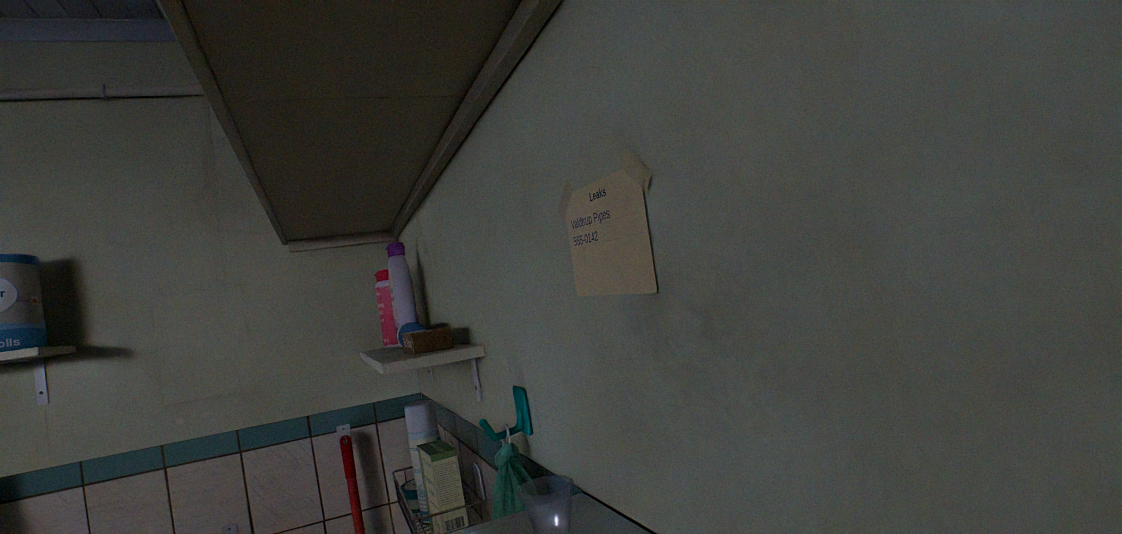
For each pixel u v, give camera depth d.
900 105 0.192
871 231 0.209
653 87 0.327
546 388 0.560
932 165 0.184
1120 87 0.136
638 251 0.364
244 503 1.227
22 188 1.136
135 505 1.148
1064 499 0.159
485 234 0.688
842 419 0.232
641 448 0.397
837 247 0.225
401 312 1.086
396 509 1.350
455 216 0.820
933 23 0.177
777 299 0.259
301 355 1.312
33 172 1.147
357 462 1.330
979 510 0.183
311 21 0.419
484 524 0.461
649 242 0.351
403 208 1.139
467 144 0.712
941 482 0.195
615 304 0.406
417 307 1.269
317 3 0.397
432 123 0.693
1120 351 0.143
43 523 1.083
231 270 1.275
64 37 1.190
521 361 0.623
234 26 0.406
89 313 1.158
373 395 1.363
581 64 0.405
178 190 1.252
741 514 0.302
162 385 1.195
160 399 1.190
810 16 0.221
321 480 1.294
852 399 0.227
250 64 0.466
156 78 1.259
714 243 0.296
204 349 1.235
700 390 0.324
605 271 0.410
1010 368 0.169
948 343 0.187
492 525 0.457
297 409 1.294
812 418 0.248
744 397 0.289
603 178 0.394
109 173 1.202
